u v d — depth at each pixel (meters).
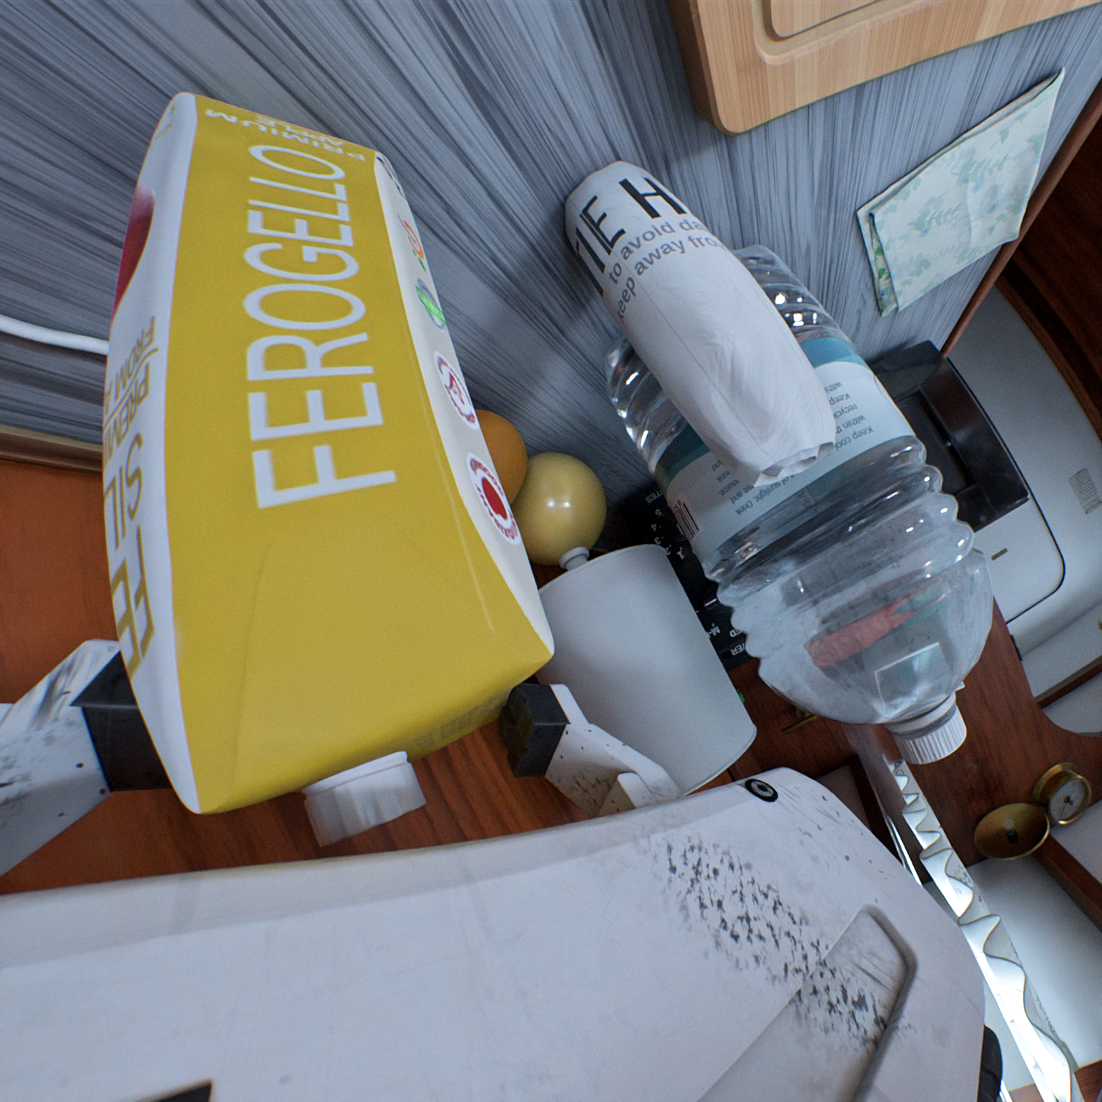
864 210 0.173
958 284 0.292
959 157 0.141
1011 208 0.190
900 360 0.372
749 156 0.123
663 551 0.294
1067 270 0.523
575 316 0.180
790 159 0.130
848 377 0.166
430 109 0.061
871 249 0.211
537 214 0.113
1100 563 1.494
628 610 0.239
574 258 0.144
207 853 0.069
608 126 0.090
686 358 0.107
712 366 0.105
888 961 0.052
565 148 0.092
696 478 0.203
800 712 0.749
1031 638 1.593
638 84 0.079
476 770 0.208
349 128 0.054
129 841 0.052
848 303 0.274
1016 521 1.596
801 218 0.171
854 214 0.178
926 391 0.369
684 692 0.242
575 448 0.306
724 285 0.101
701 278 0.100
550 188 0.105
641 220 0.101
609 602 0.235
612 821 0.055
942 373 0.363
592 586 0.234
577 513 0.272
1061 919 0.458
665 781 0.081
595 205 0.105
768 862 0.062
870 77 0.084
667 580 0.271
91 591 0.060
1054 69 0.094
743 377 0.103
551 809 0.265
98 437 0.064
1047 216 0.479
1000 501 0.362
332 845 0.110
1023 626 1.599
